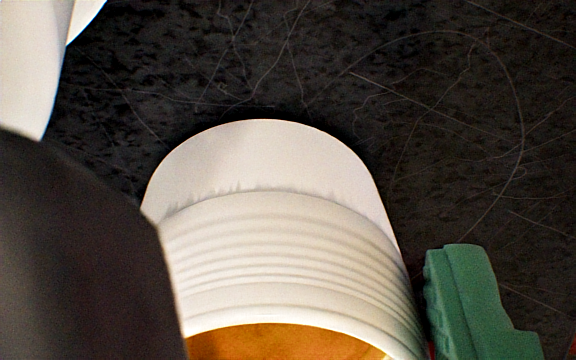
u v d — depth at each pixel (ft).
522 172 0.851
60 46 0.547
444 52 0.776
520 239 0.897
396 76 0.788
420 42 0.770
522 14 0.758
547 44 0.775
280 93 0.794
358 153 0.833
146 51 0.767
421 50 0.774
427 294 0.714
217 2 0.744
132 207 0.172
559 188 0.863
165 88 0.788
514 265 0.916
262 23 0.756
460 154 0.837
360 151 0.831
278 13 0.751
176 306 0.185
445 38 0.769
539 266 0.918
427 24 0.761
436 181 0.853
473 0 0.750
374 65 0.781
